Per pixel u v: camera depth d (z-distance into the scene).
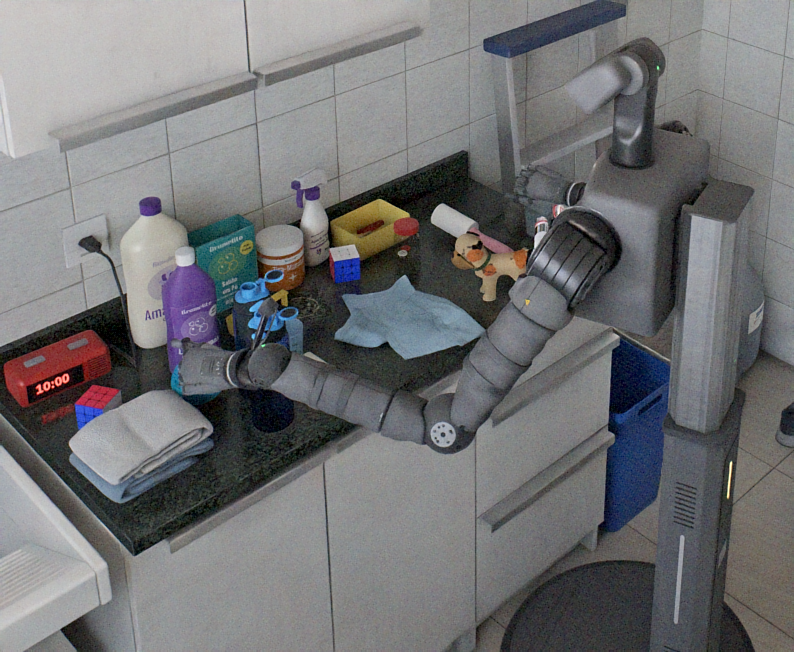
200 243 2.446
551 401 2.683
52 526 1.929
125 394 2.206
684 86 3.701
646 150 2.014
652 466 3.128
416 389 2.286
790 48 3.479
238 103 2.471
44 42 1.807
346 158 2.734
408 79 2.814
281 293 2.466
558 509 2.825
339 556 2.287
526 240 2.755
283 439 2.105
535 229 2.535
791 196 3.610
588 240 1.889
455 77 2.931
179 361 2.037
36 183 2.185
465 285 2.574
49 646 2.055
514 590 2.776
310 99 2.610
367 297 2.517
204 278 2.215
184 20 1.977
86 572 1.834
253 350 2.001
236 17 2.051
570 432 2.775
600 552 3.033
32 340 2.241
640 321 1.984
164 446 1.987
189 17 1.982
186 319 2.202
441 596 2.568
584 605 2.550
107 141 2.269
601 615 2.527
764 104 3.595
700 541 2.154
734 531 3.114
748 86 3.620
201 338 2.235
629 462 3.027
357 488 2.273
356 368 2.297
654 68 1.973
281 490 2.124
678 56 3.633
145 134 2.327
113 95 1.916
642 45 1.995
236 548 2.079
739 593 2.924
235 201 2.532
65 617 1.815
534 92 3.171
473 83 2.985
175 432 2.010
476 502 2.573
